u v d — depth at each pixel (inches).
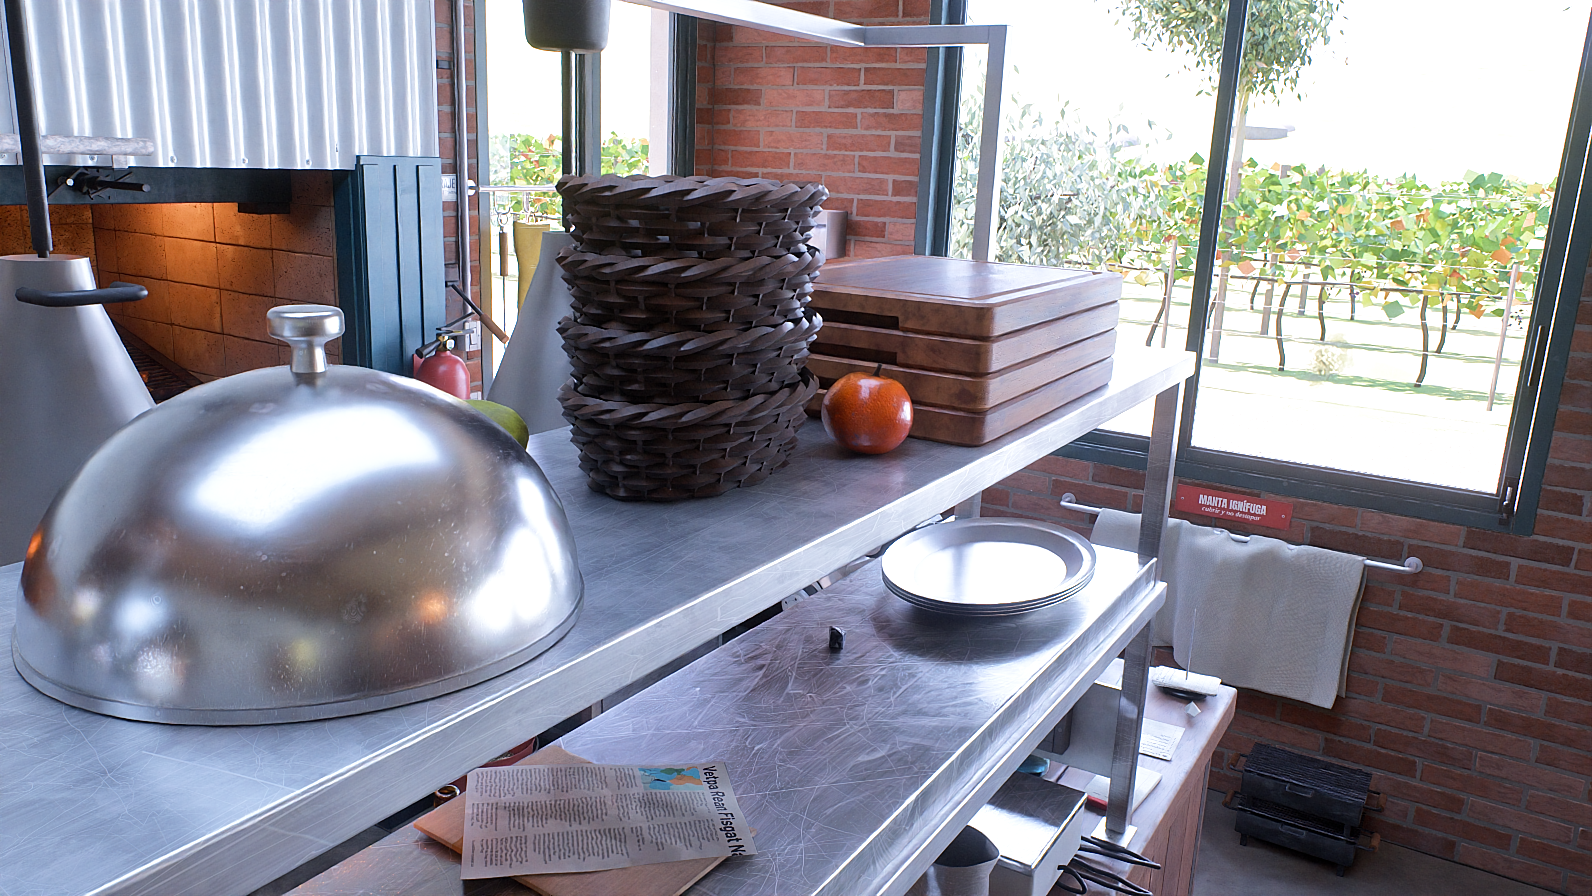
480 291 130.90
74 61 88.48
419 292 118.57
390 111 113.44
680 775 38.70
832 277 43.39
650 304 29.50
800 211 31.74
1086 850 65.01
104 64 90.09
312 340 21.76
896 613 53.36
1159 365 56.43
